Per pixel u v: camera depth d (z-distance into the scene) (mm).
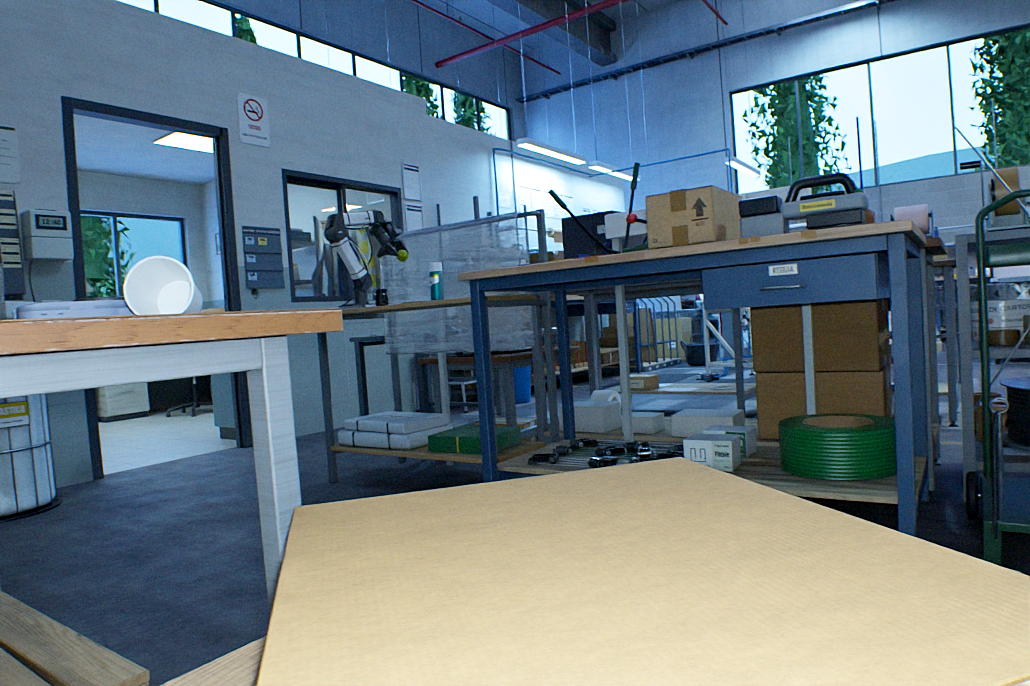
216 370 770
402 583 516
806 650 369
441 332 3394
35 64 3411
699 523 611
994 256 1851
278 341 841
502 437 2789
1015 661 335
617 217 2758
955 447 2995
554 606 455
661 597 457
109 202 7088
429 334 3610
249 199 4465
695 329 12056
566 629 419
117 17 3765
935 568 464
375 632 433
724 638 391
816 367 2511
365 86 5355
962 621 384
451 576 524
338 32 9789
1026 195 1951
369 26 10305
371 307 2943
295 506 853
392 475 3279
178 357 733
